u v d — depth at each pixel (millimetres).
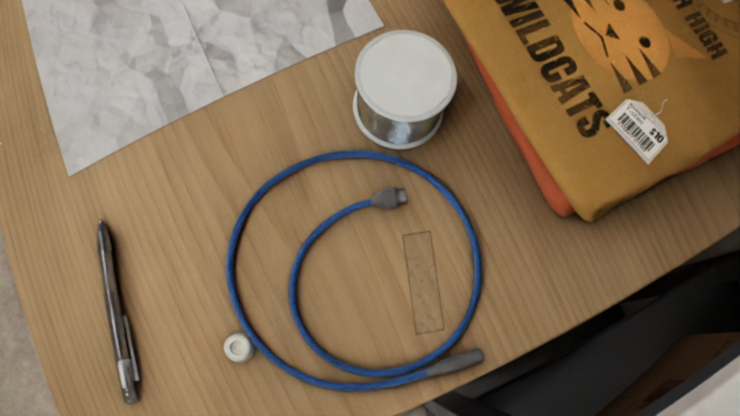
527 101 414
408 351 416
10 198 430
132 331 413
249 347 405
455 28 471
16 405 1102
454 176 444
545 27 427
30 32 462
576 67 420
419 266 429
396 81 394
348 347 416
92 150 440
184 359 410
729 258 645
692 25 435
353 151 441
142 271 422
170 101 450
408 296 424
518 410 639
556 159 403
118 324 403
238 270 425
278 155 443
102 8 467
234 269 425
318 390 409
